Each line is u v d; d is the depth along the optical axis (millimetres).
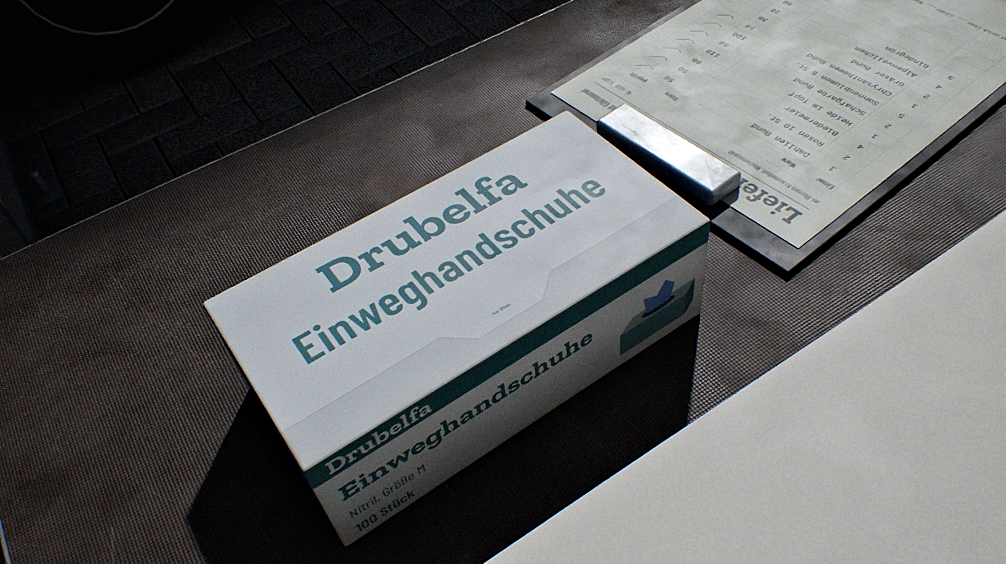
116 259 540
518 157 455
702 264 431
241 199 565
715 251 491
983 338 281
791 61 590
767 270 478
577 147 455
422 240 422
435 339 380
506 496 404
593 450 415
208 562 399
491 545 389
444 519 400
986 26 594
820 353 284
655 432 418
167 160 1890
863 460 257
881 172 512
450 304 393
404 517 403
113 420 458
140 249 543
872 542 241
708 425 270
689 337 453
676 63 603
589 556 247
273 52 2121
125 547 408
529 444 421
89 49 1996
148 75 2113
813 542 243
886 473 254
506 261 407
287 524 407
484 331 380
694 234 409
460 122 594
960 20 602
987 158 516
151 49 2077
